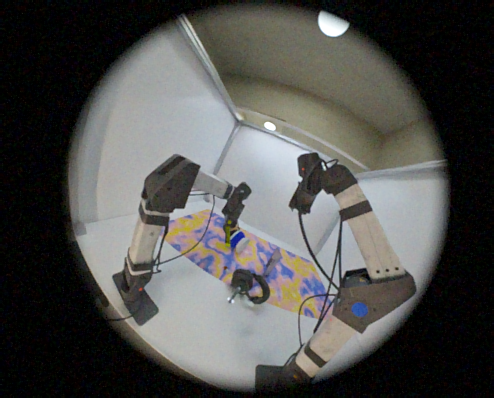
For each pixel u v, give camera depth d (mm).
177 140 582
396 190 466
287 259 839
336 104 1278
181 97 446
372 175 713
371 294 101
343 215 183
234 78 1512
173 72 327
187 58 330
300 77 1151
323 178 217
